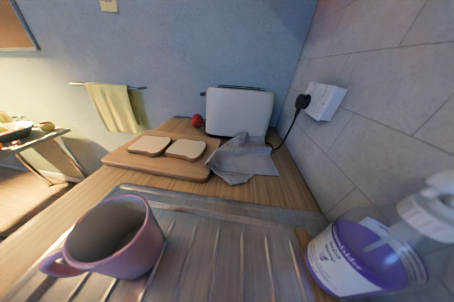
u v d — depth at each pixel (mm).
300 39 448
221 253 199
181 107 669
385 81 176
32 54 592
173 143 404
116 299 149
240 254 199
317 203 285
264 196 292
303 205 279
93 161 1063
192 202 264
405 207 97
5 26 517
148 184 296
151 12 455
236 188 306
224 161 377
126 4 448
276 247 211
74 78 644
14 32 529
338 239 135
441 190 66
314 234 226
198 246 204
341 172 235
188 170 324
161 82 605
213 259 190
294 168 387
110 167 333
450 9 115
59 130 790
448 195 109
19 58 611
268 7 410
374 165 179
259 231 231
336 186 241
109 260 109
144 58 551
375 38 195
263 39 463
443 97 119
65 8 470
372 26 201
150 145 385
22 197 1115
